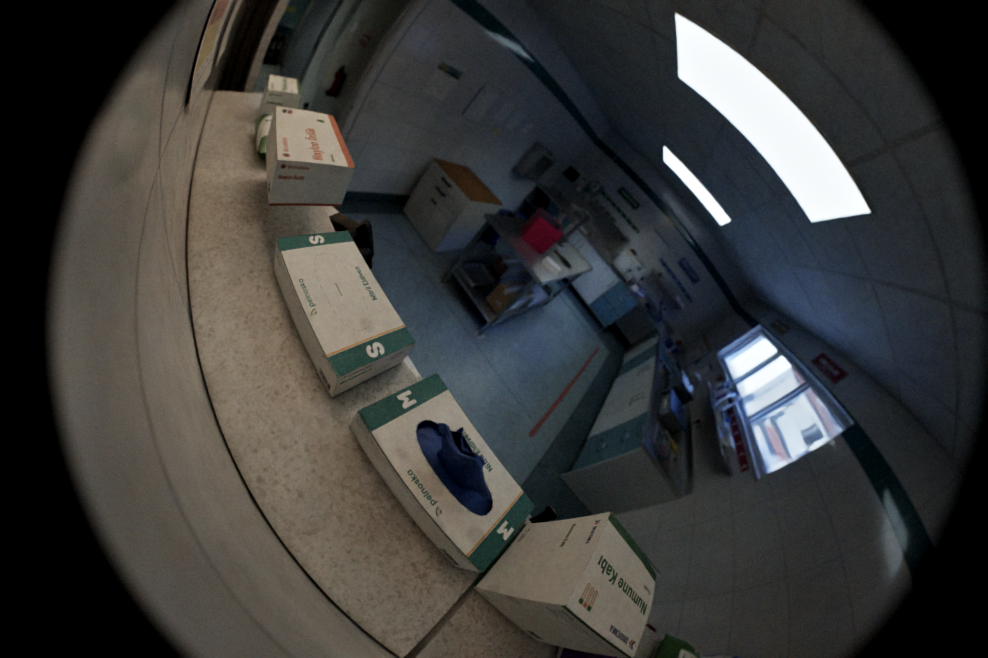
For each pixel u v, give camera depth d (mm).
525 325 3306
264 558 83
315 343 261
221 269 234
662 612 866
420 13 1086
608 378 3994
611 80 2019
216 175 260
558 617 168
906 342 438
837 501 610
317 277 289
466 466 261
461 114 2365
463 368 2287
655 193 4249
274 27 331
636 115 2451
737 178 1566
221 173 270
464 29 1409
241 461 167
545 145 3770
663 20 674
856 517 437
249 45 518
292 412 239
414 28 1192
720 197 2267
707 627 602
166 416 54
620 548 235
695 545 1186
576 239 4638
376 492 256
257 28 458
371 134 1923
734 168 1486
